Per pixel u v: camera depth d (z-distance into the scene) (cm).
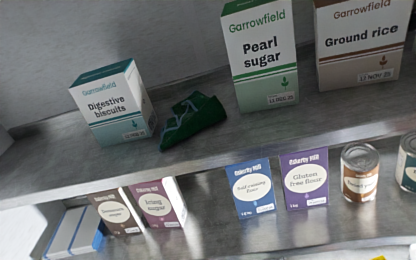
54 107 93.0
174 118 72.4
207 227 89.1
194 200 99.2
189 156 61.5
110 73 64.7
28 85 89.0
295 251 76.0
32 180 76.0
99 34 77.9
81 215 107.8
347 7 52.1
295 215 82.3
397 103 52.9
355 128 52.7
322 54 58.2
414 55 61.8
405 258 109.7
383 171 83.2
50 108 93.4
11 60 84.6
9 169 85.2
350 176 74.9
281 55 57.0
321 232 76.0
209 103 68.3
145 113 70.6
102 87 65.6
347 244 72.6
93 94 67.0
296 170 74.9
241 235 83.2
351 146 79.0
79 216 107.8
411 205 73.6
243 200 82.7
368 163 73.0
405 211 72.9
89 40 79.0
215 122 66.9
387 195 77.4
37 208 107.5
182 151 63.7
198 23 73.9
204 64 80.1
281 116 61.3
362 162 73.9
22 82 88.6
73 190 69.2
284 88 61.1
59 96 90.4
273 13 52.8
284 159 73.1
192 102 72.3
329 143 55.1
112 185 67.0
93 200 88.9
